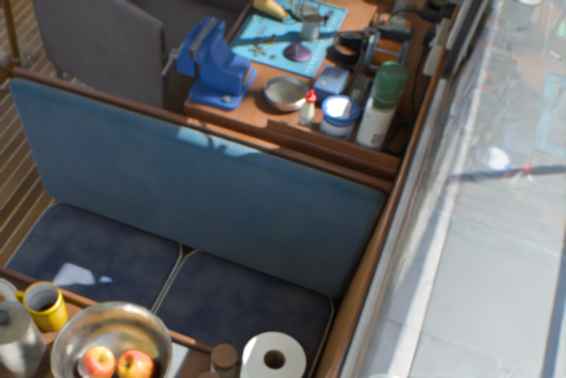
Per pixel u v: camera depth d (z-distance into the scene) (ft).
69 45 6.741
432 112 3.037
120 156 4.663
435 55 3.859
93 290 5.281
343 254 4.625
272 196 4.363
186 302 5.249
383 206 4.200
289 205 4.375
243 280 5.372
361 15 4.902
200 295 5.286
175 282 5.343
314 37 4.664
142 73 6.254
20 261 5.406
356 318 2.545
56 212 5.676
